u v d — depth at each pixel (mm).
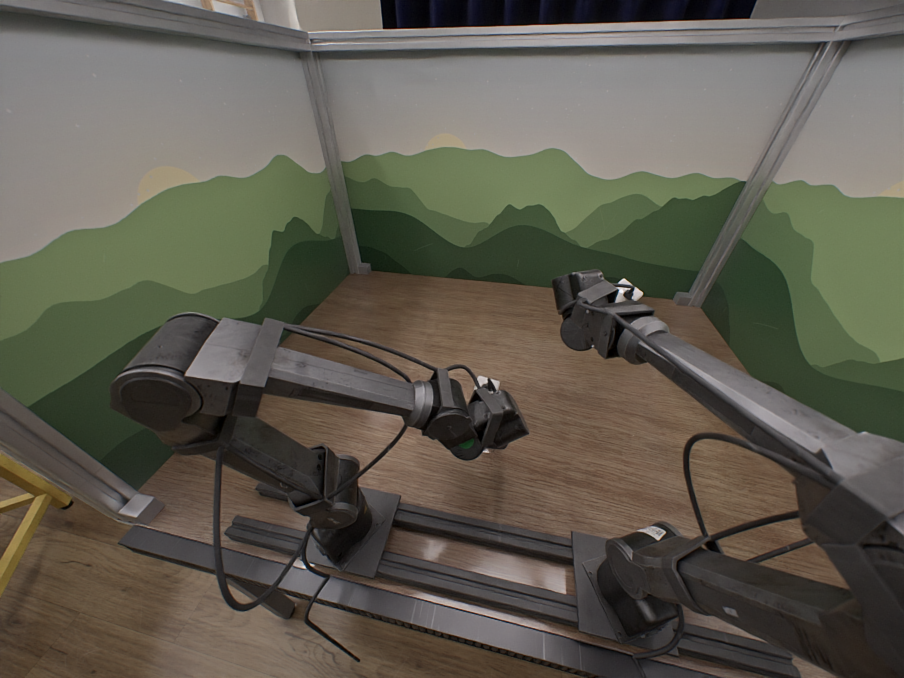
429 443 705
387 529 536
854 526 173
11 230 430
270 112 831
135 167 558
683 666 435
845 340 636
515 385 840
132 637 1078
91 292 519
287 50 863
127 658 1038
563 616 453
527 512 591
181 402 262
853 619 183
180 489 626
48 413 486
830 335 666
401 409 352
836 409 637
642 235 1060
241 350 289
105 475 535
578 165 974
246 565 529
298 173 961
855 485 171
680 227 1023
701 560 318
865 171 636
